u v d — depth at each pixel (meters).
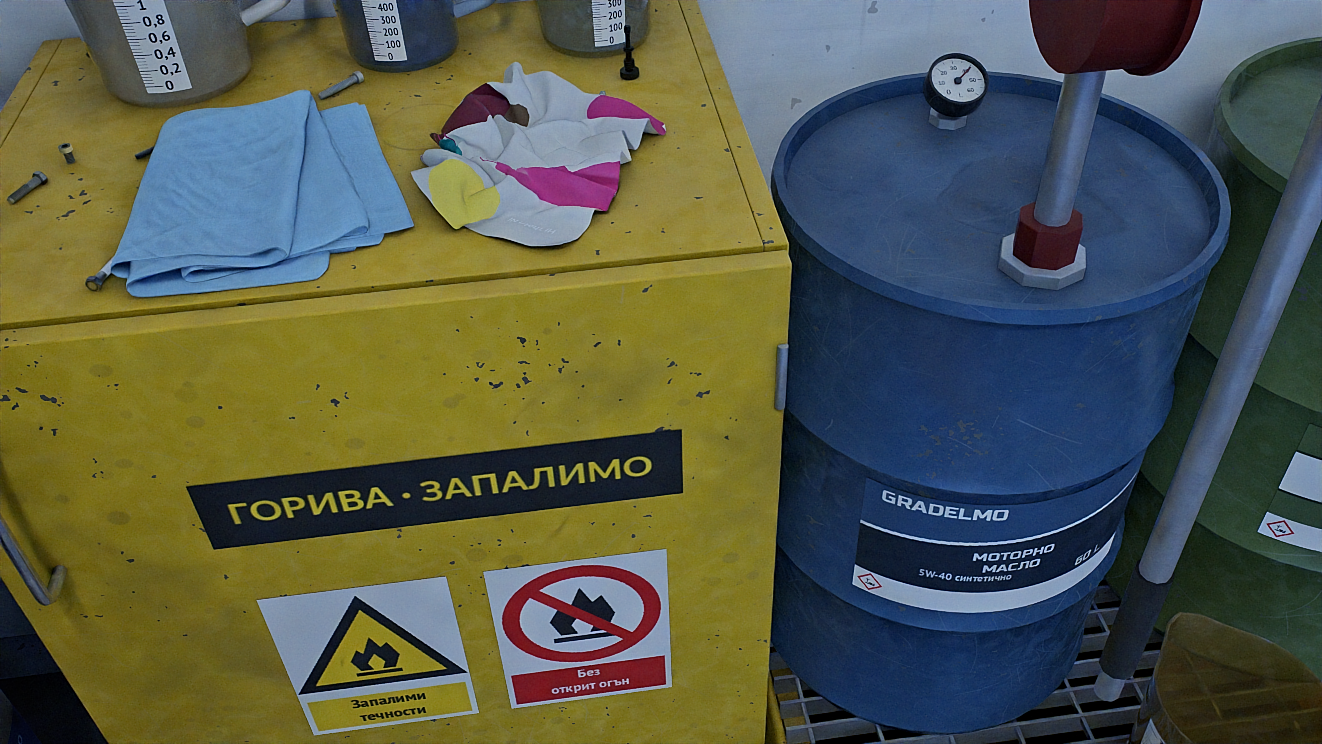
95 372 0.750
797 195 1.030
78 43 1.043
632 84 0.959
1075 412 0.957
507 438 0.840
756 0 1.131
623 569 0.956
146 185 0.821
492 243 0.792
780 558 1.258
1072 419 0.962
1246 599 1.254
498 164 0.825
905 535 1.073
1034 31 0.839
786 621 1.303
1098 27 0.744
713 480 0.900
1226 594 1.265
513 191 0.804
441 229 0.806
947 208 1.009
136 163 0.883
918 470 1.013
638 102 0.935
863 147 1.089
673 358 0.811
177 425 0.789
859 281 0.922
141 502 0.832
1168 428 1.238
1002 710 1.263
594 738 1.120
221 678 0.978
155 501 0.833
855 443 1.036
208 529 0.858
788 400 1.092
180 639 0.937
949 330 0.907
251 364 0.763
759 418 0.862
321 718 1.035
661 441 0.863
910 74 1.162
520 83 0.889
